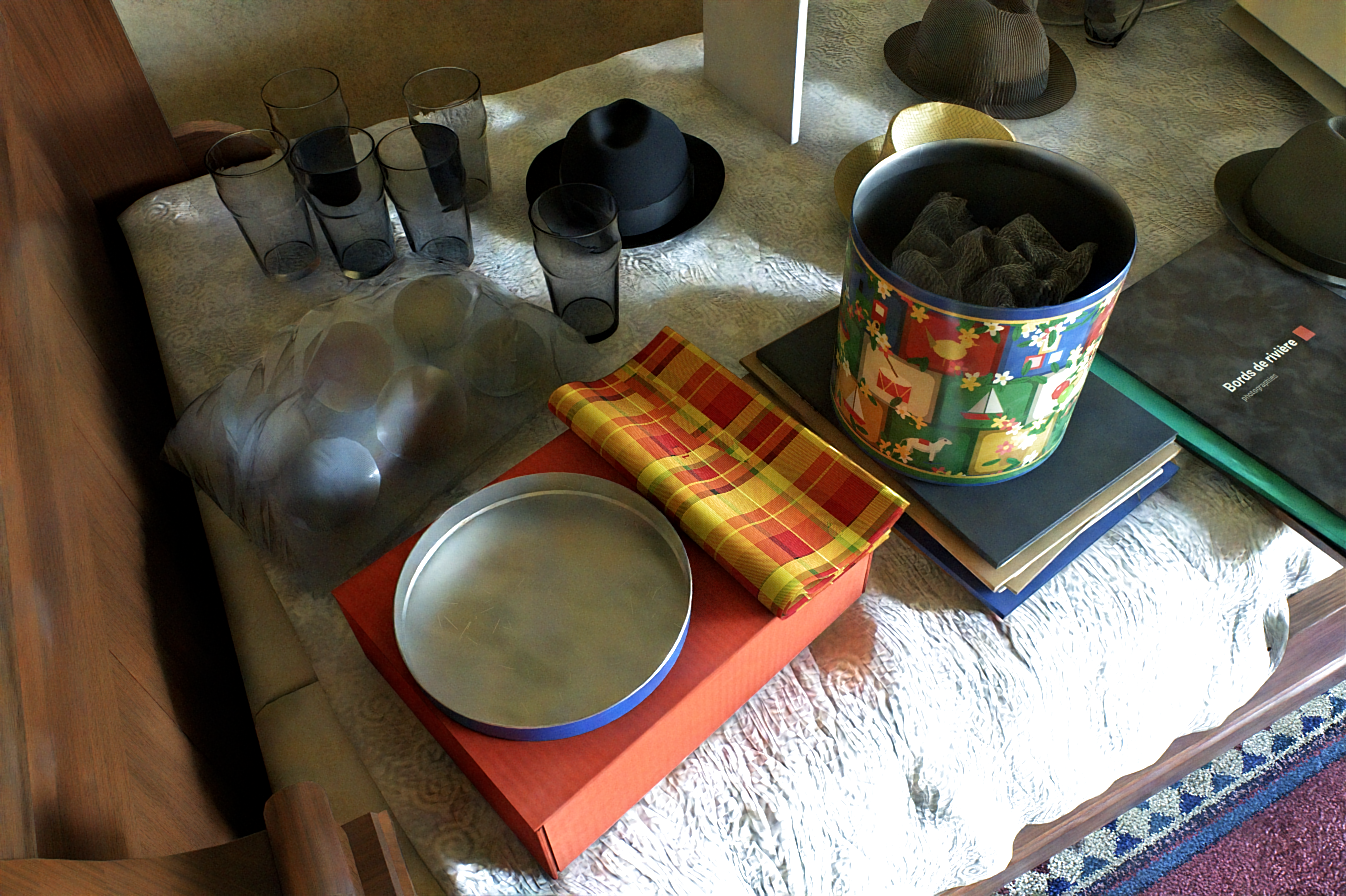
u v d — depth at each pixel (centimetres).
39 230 86.8
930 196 88.6
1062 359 75.9
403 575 75.0
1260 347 100.3
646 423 85.0
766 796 76.1
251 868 40.7
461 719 68.3
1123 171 124.5
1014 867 110.5
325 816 40.7
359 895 42.1
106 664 58.6
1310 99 133.4
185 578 94.1
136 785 59.4
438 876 70.8
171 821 62.9
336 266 117.5
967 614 85.0
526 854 73.2
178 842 62.6
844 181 122.2
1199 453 93.2
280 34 193.6
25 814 38.7
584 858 73.0
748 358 98.4
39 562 53.6
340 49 198.0
